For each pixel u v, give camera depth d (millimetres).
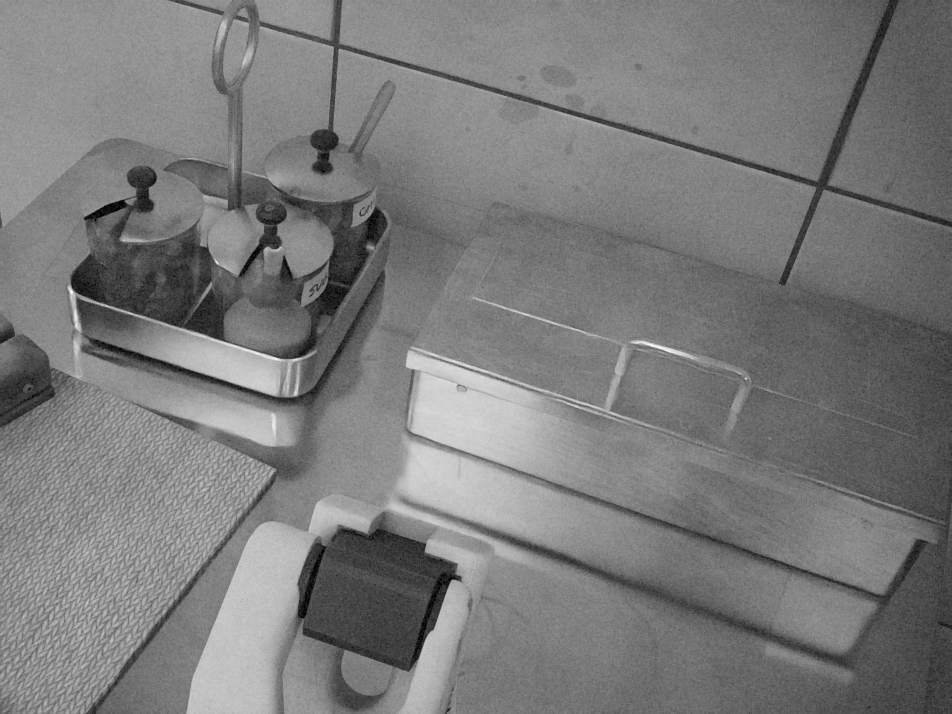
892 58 626
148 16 847
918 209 668
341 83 804
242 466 666
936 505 573
